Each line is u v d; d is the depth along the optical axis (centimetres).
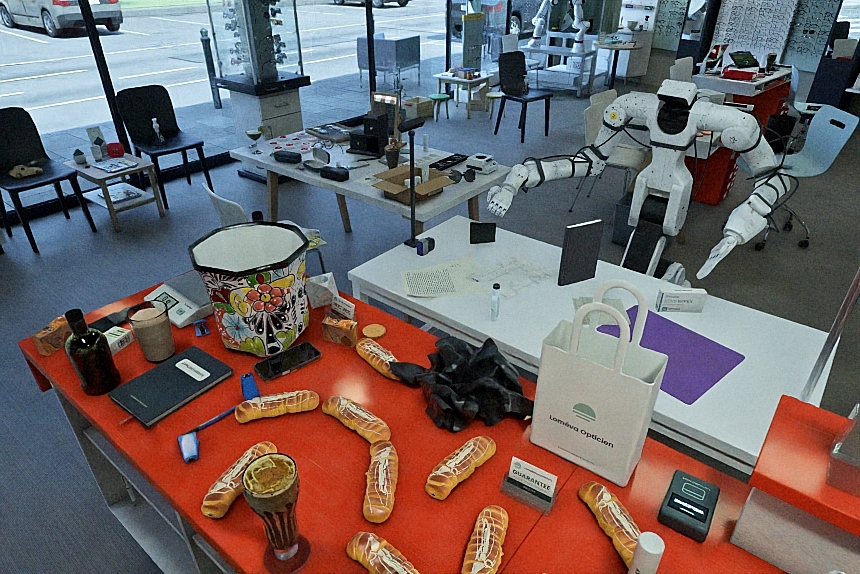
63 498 206.3
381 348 133.0
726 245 179.0
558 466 106.1
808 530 82.5
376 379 127.9
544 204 450.6
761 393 152.5
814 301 324.2
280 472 81.0
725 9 726.0
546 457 108.0
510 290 199.3
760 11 676.4
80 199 391.2
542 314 186.1
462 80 664.9
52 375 129.0
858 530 75.6
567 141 603.8
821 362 138.2
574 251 196.0
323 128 366.8
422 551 90.9
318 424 115.6
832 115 363.2
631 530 90.5
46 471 217.1
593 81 819.2
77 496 207.1
